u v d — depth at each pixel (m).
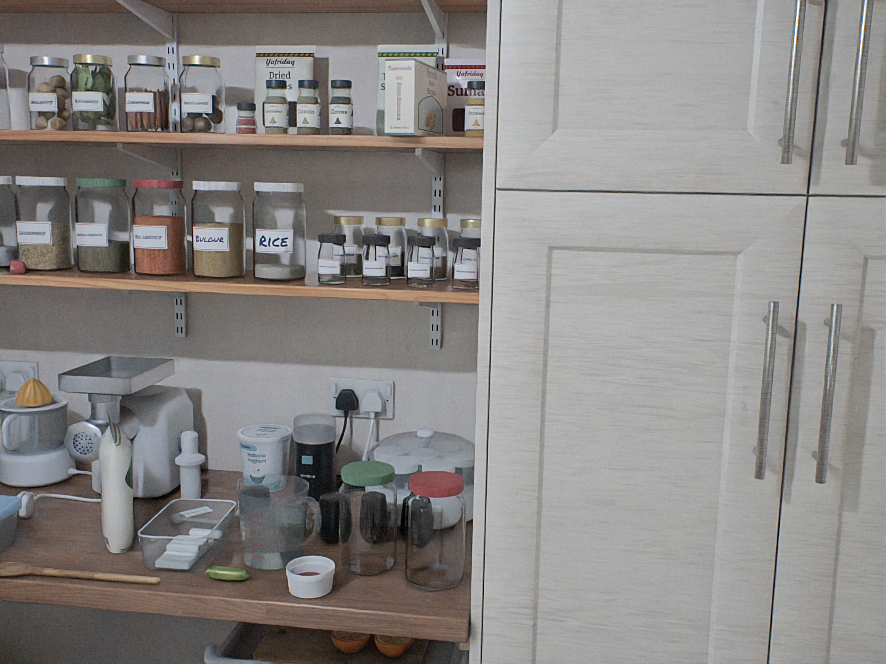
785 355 1.259
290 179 1.930
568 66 1.246
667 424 1.306
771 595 1.318
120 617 2.167
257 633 1.799
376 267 1.684
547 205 1.275
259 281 1.740
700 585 1.337
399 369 1.961
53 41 1.960
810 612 1.313
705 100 1.226
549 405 1.328
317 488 1.851
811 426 1.270
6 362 2.093
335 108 1.642
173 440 1.878
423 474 1.511
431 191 1.888
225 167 1.947
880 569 1.293
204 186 1.736
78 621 2.187
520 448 1.339
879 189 1.206
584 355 1.308
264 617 1.427
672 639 1.358
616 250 1.275
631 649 1.370
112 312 2.043
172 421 1.869
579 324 1.302
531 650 1.389
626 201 1.258
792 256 1.236
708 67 1.219
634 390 1.305
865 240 1.219
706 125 1.231
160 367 1.825
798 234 1.231
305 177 1.924
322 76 1.883
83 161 1.994
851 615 1.311
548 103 1.253
